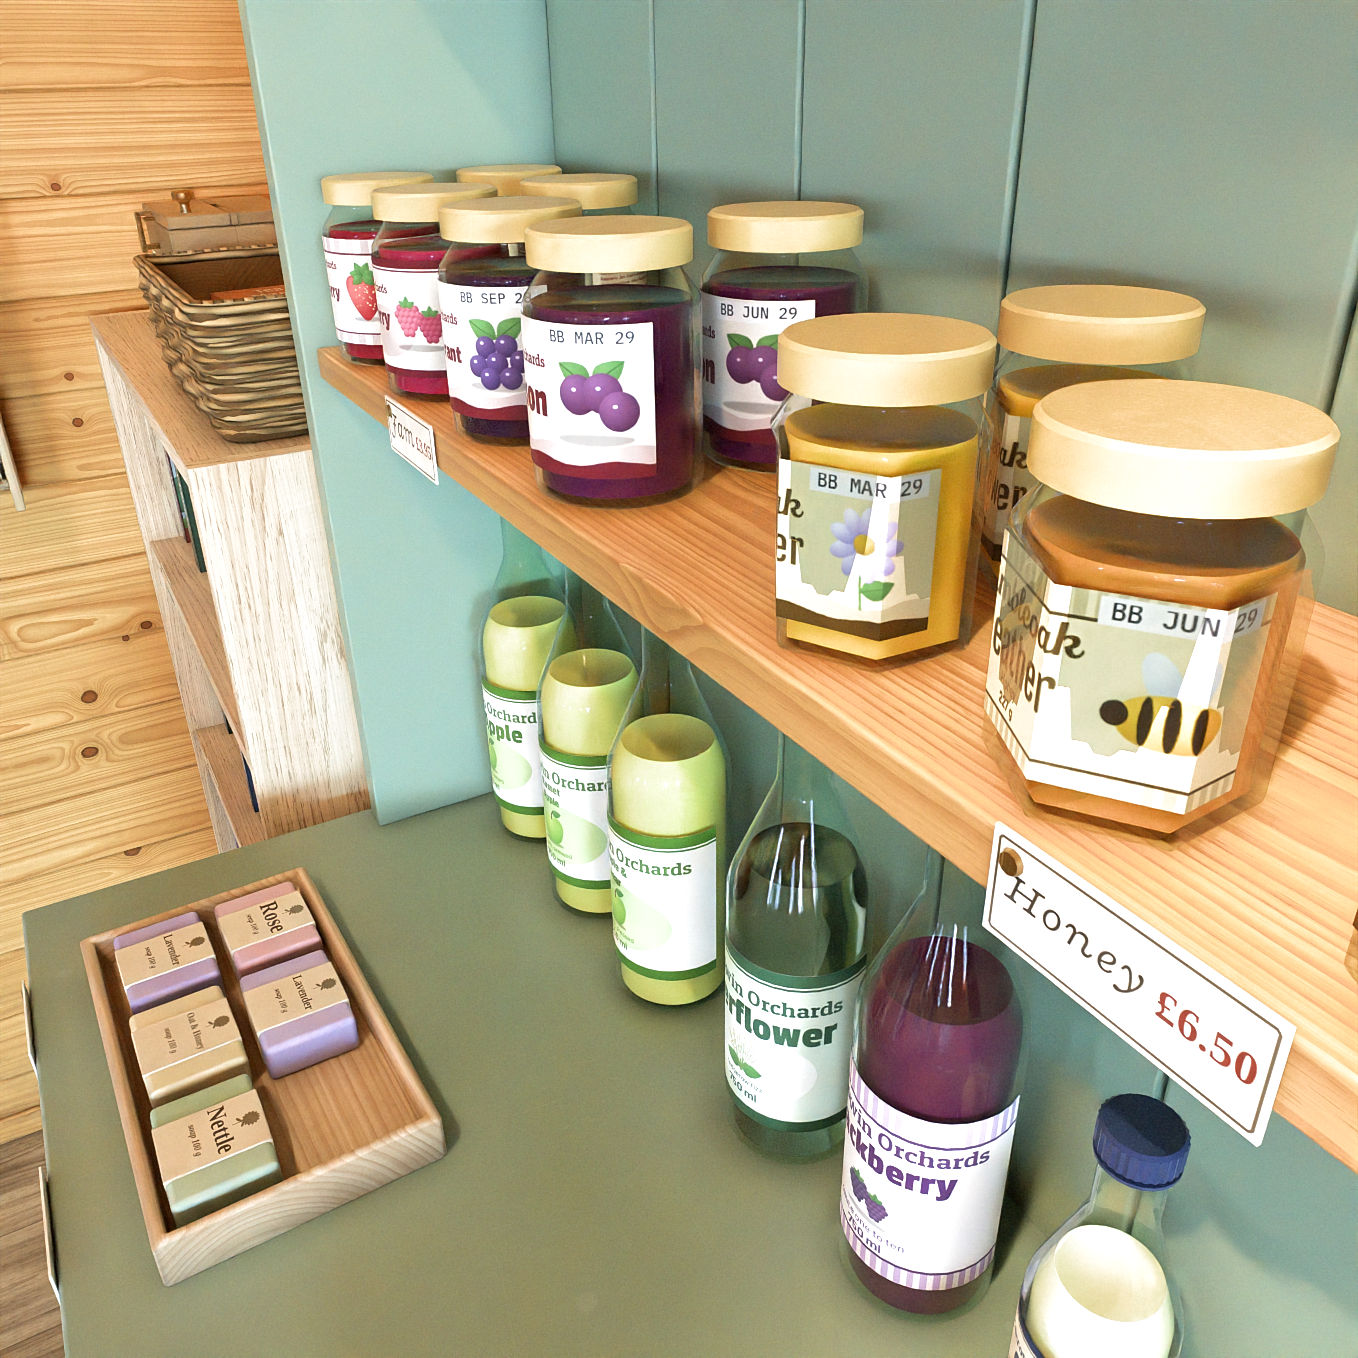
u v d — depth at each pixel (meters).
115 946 0.760
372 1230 0.605
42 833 1.629
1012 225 0.457
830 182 0.542
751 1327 0.555
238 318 0.823
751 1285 0.574
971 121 0.458
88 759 1.620
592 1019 0.736
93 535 1.509
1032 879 0.260
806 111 0.544
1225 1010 0.221
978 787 0.285
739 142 0.597
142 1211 0.618
